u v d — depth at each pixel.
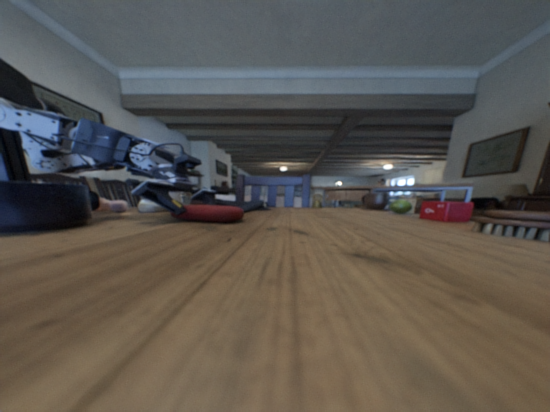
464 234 0.203
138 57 1.670
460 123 1.973
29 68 1.248
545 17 1.251
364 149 3.644
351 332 0.052
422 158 4.559
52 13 1.275
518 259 0.119
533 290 0.078
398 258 0.117
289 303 0.066
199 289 0.075
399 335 0.051
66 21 1.333
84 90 1.583
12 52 1.170
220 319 0.057
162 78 1.883
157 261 0.106
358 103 1.863
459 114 1.970
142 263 0.102
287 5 1.199
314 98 1.865
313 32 1.391
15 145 0.367
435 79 1.813
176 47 1.551
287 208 0.637
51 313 0.058
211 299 0.068
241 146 3.648
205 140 3.215
